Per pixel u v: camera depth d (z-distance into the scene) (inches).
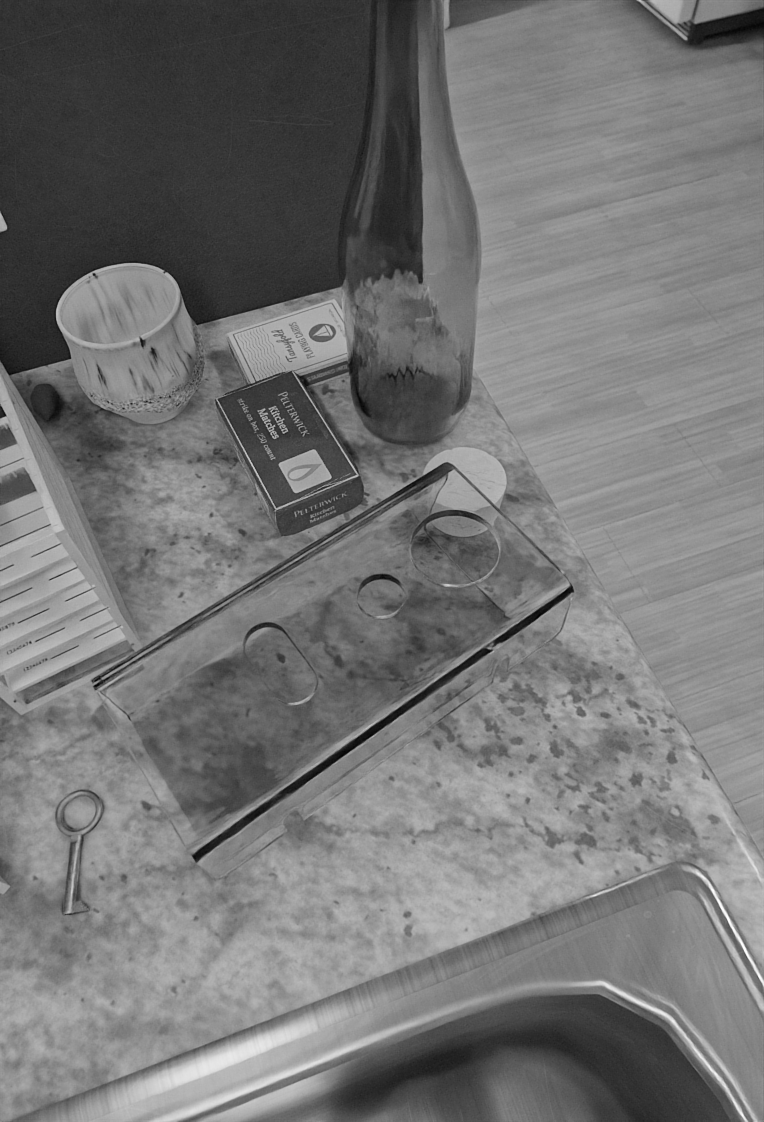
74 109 19.64
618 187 87.87
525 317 77.46
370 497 21.73
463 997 15.10
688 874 16.02
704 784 17.10
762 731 54.26
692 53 102.28
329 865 16.63
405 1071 19.26
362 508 21.55
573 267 81.06
